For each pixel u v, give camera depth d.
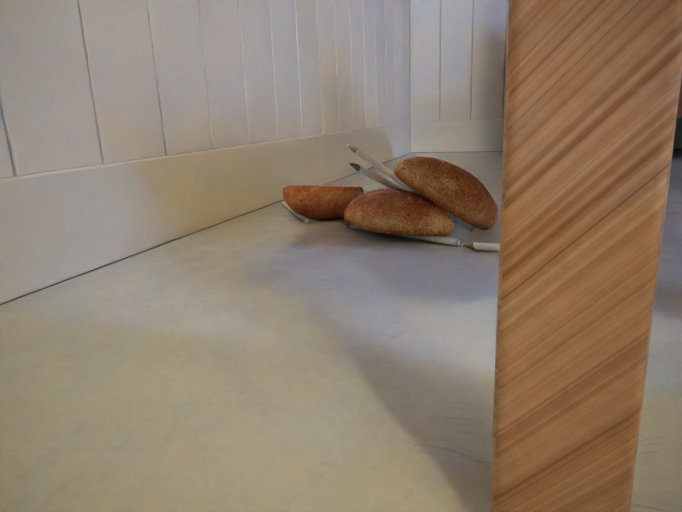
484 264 0.499
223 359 0.325
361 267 0.505
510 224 0.154
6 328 0.389
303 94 0.987
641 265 0.145
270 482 0.214
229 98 0.753
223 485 0.214
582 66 0.137
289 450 0.234
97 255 0.535
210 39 0.703
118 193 0.558
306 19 0.983
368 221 0.601
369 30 1.340
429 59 1.742
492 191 0.925
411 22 1.732
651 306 0.148
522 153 0.148
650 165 0.138
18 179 0.450
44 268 0.478
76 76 0.504
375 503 0.200
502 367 0.166
